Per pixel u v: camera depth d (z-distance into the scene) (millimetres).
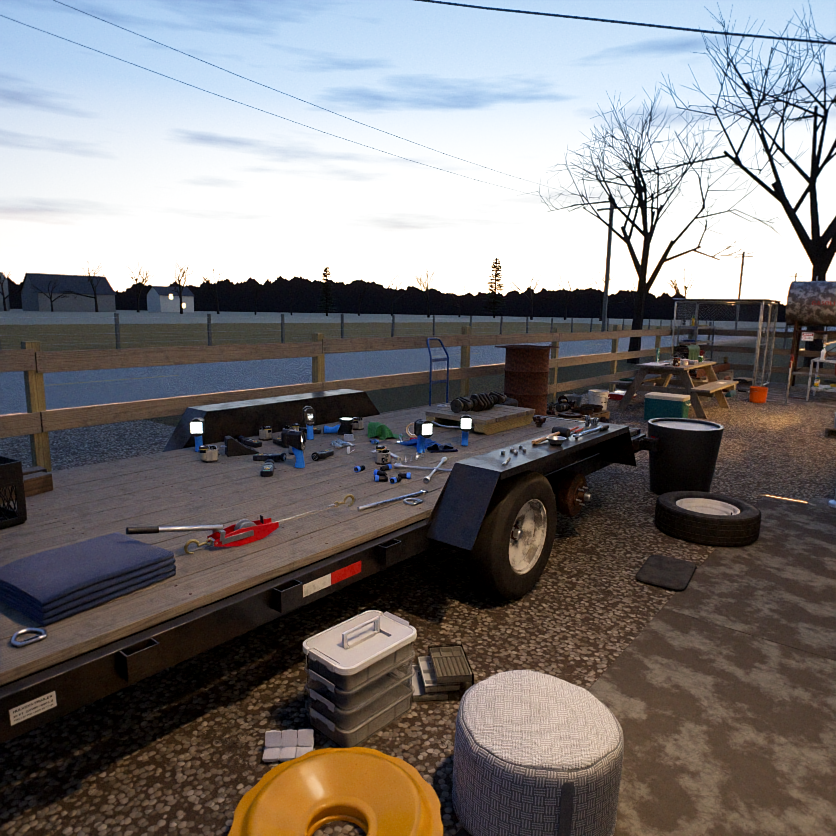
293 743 2094
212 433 4371
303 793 1811
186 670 2557
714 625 3008
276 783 1804
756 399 10932
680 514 4128
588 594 3325
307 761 1893
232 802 1873
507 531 3009
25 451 6322
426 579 3478
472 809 1736
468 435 4758
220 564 2288
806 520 4599
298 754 2052
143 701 2348
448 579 3483
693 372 11915
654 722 2280
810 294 12730
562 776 1605
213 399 4927
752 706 2381
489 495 2790
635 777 2005
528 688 1937
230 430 4485
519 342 8582
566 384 9913
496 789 1659
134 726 2205
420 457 4014
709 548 4012
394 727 2231
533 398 7783
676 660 2697
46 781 1936
